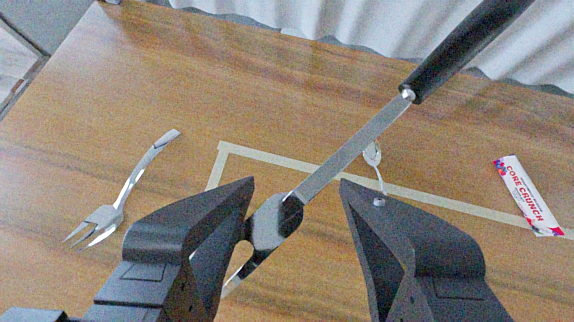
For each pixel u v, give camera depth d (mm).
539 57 491
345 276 393
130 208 418
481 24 154
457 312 59
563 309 389
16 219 404
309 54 553
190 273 77
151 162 448
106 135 464
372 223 95
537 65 506
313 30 545
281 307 374
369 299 101
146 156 428
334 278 392
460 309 59
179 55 538
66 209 413
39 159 442
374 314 96
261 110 497
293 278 389
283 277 389
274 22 563
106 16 570
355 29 529
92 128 468
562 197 456
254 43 559
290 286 385
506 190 456
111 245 396
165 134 455
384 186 439
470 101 525
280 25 571
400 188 449
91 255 390
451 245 67
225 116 488
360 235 112
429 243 68
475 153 481
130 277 68
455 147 484
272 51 552
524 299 392
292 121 490
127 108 486
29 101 483
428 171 464
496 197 451
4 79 1087
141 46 543
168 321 65
